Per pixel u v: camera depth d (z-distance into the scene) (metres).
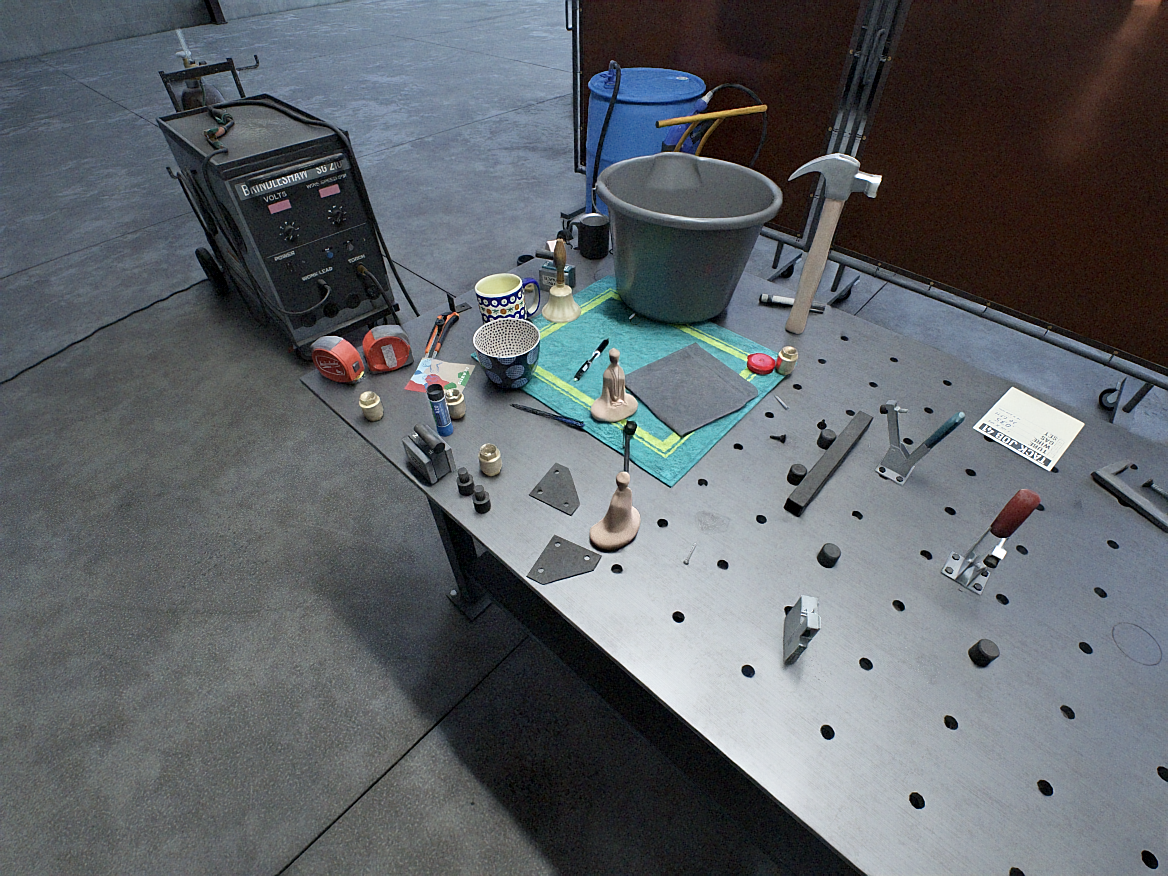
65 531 1.796
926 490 0.822
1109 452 0.874
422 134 4.586
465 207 3.546
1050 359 2.437
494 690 1.450
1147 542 0.752
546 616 1.367
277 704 1.420
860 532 0.770
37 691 1.429
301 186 1.945
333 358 0.953
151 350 2.500
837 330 1.110
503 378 0.938
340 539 1.780
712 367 1.009
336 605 1.619
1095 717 0.592
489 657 1.512
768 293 1.207
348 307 2.326
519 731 1.379
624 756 1.339
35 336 2.593
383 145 4.406
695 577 0.722
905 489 0.823
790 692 0.619
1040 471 0.846
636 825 1.237
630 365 1.023
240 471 1.983
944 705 0.606
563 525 0.781
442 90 5.570
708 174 1.131
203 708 1.410
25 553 1.734
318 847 1.203
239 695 1.435
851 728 0.591
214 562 1.718
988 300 2.114
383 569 1.704
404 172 3.985
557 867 1.182
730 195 1.124
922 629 0.669
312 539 1.780
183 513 1.851
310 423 2.156
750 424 0.921
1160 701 0.601
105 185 3.940
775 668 0.638
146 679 1.459
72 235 3.365
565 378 0.997
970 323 2.632
